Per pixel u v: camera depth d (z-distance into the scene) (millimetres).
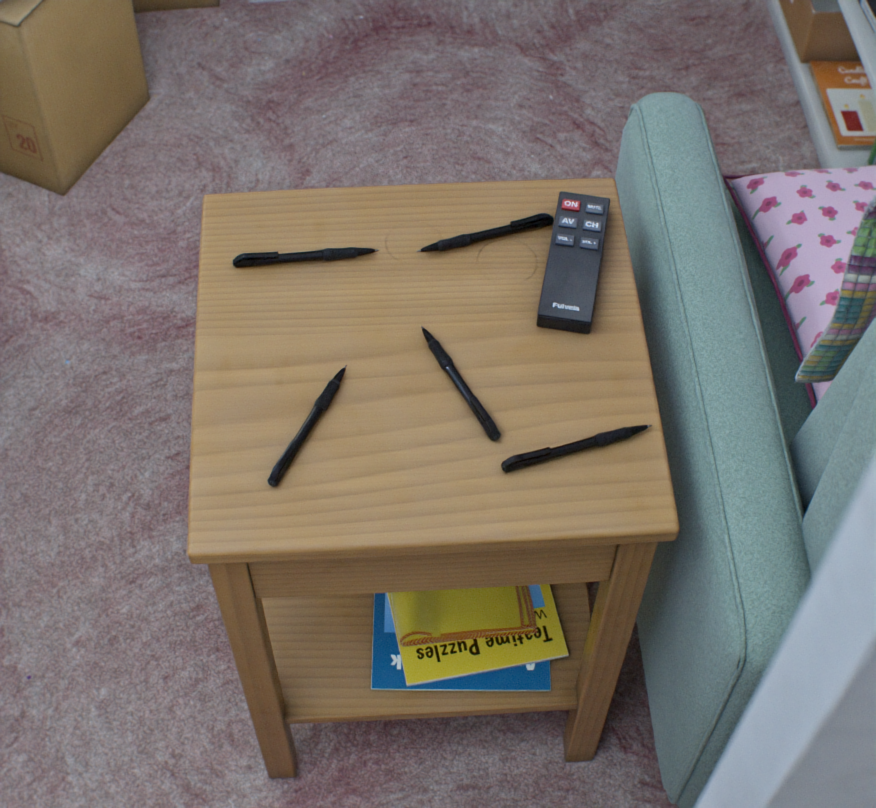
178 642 1854
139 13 2569
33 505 1969
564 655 1645
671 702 1483
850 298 1202
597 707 1611
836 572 400
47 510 1965
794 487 1309
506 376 1339
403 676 1634
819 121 2322
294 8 2573
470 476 1277
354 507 1258
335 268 1412
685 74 2481
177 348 2127
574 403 1322
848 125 2304
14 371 2101
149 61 2491
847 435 1144
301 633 1668
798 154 2373
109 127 2345
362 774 1754
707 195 1502
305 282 1401
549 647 1651
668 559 1476
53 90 2146
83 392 2080
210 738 1778
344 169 2337
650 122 1572
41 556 1923
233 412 1313
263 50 2506
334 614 1683
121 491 1984
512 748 1776
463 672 1632
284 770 1724
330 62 2487
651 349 1516
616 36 2536
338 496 1264
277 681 1543
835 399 1247
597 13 2573
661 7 2587
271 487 1268
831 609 406
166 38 2527
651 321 1505
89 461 2012
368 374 1339
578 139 2382
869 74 2049
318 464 1282
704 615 1316
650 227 1514
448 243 1416
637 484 1273
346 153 2358
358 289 1397
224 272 1408
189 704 1804
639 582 1352
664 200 1507
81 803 1723
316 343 1359
